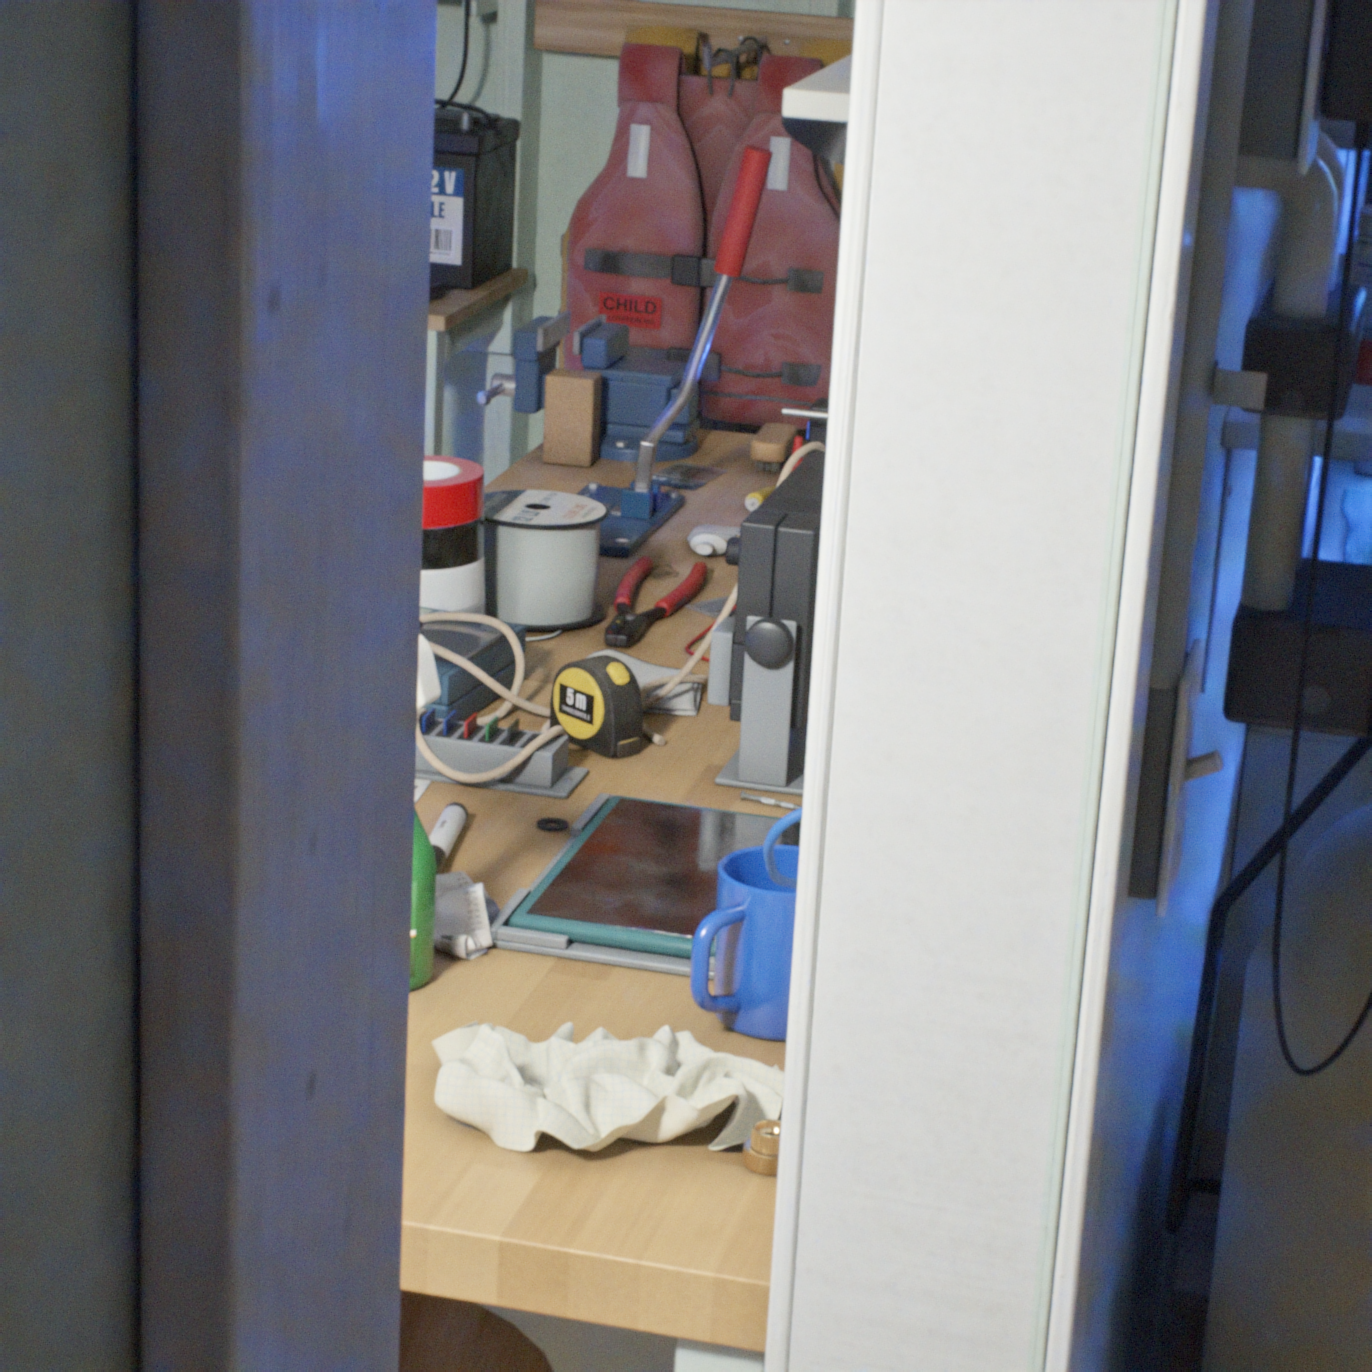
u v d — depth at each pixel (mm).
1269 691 1676
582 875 2094
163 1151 339
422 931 1936
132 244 312
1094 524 1364
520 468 3190
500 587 2655
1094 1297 1750
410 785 380
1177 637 1433
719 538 2912
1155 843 1462
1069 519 1367
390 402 356
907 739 1413
